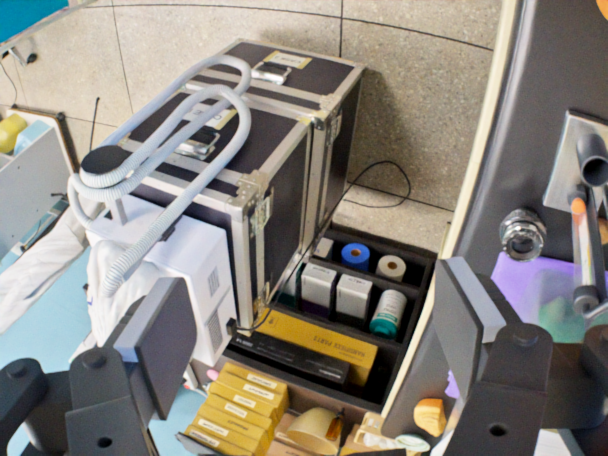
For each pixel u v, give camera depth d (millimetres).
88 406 67
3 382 71
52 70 1992
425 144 1483
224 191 869
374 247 1805
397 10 1206
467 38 1172
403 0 1176
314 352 1466
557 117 410
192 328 123
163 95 961
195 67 1062
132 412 59
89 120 2133
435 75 1300
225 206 846
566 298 543
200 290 855
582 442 66
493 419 51
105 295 677
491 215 532
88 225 968
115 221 877
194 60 1629
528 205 498
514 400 54
